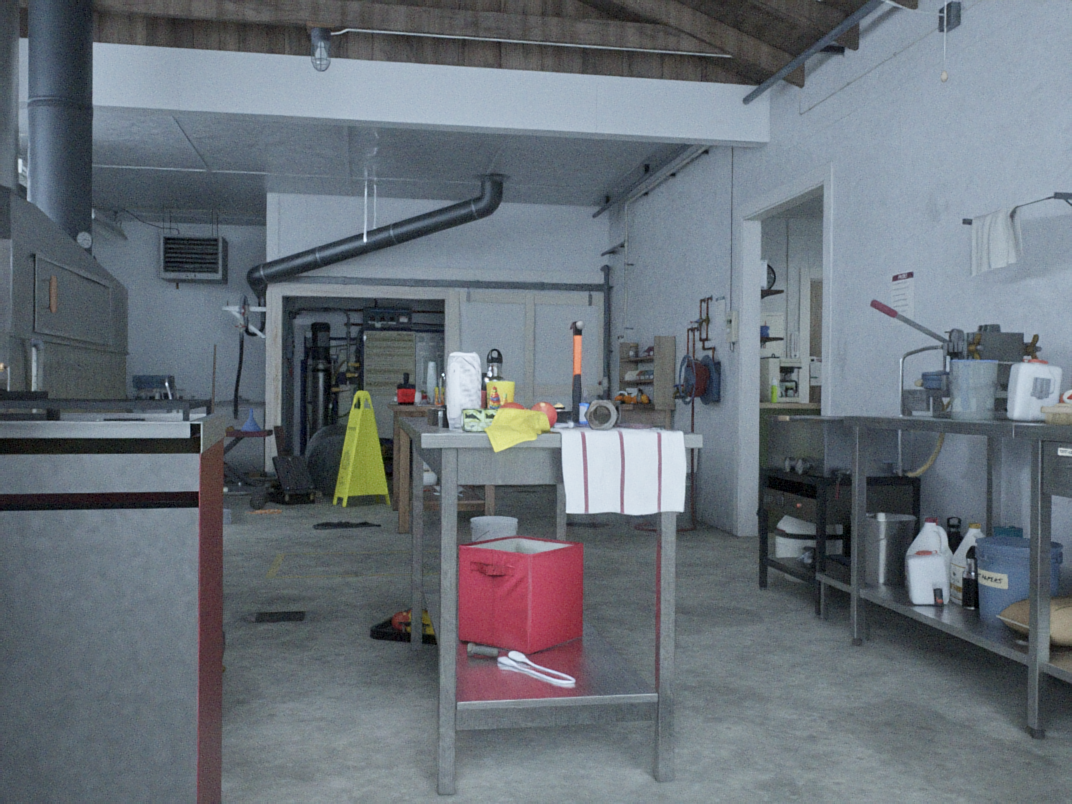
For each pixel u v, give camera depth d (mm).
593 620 4248
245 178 9267
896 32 4853
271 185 9572
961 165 4315
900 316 3711
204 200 10361
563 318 10381
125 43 5730
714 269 7349
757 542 6539
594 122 6167
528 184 9417
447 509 2384
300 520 7436
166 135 7725
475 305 10223
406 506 6787
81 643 1524
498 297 10240
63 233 4447
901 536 4038
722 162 7202
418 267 10162
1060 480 2684
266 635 3935
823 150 5616
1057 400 2984
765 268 7084
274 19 5380
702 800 2374
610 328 10434
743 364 6802
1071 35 3649
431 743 2743
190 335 11835
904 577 4087
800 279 9348
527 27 5616
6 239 3341
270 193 9911
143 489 1543
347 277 9975
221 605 2109
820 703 3131
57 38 5028
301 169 8868
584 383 10426
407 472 6786
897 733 2859
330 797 2372
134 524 1540
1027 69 3890
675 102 6255
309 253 9526
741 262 6806
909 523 4048
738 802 2365
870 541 4065
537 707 2435
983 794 2426
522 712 2429
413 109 5977
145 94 5716
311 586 4930
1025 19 3904
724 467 7115
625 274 9541
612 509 2405
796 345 9343
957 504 4325
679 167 7957
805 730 2877
